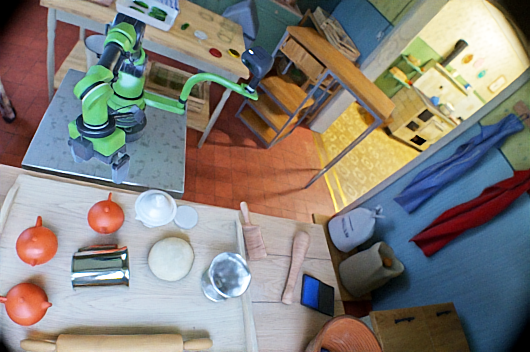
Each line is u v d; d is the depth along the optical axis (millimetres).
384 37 2474
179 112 959
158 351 539
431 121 4335
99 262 544
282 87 2461
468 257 1498
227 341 673
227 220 891
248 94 893
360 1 2891
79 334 519
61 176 768
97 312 562
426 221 1795
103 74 416
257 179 2290
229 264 733
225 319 704
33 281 525
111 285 553
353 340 775
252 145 2520
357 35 2837
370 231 1924
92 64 1652
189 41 1505
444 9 3364
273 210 2178
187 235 788
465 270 1496
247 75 1614
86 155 455
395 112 4537
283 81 2547
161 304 645
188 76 2115
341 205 2705
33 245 512
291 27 1990
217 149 2248
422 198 1804
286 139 2879
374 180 3391
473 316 1384
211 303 710
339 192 2821
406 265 1854
